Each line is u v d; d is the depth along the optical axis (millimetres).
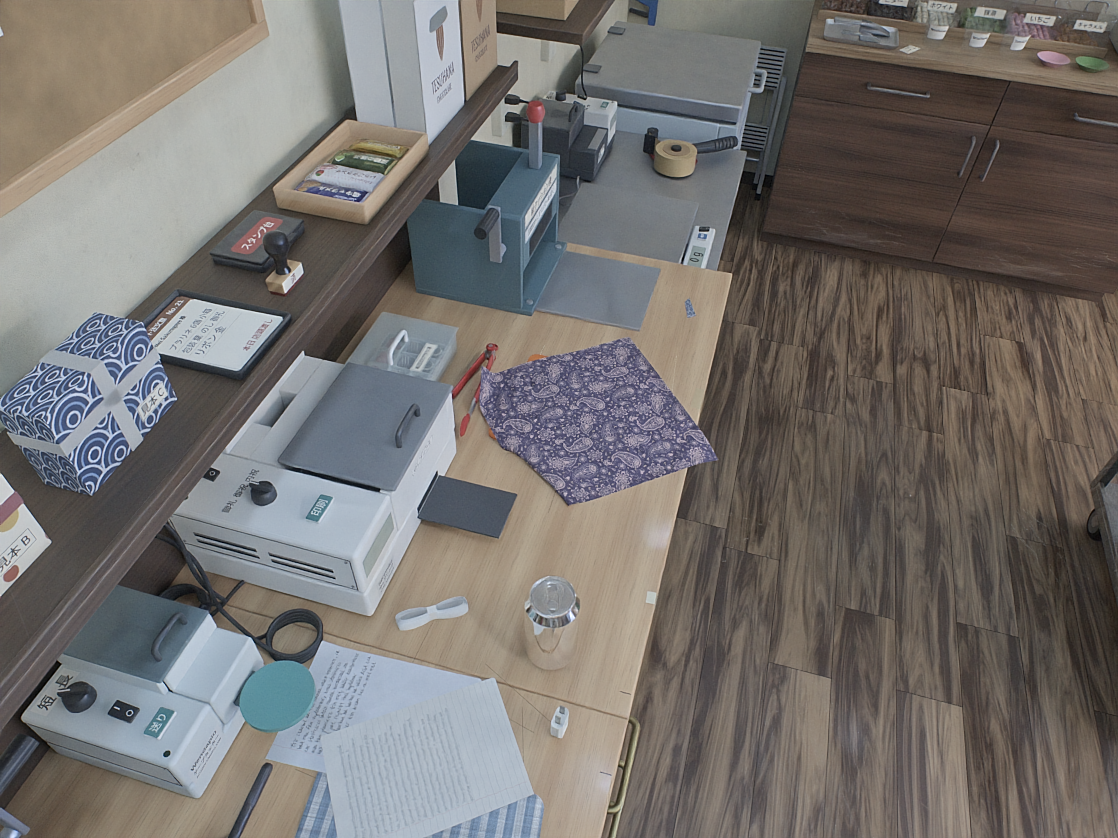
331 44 1168
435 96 1170
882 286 3030
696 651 1942
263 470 1003
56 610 619
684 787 1718
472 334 1427
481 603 1048
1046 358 2771
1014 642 1994
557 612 905
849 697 1875
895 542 2195
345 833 847
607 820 1665
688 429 1282
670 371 1380
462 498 1124
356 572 942
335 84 1202
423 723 933
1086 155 2611
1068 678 1932
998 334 2854
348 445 1028
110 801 861
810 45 2596
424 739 920
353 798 871
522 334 1433
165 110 879
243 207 1051
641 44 2523
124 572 679
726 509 2251
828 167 2868
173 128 896
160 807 859
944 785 1743
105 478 723
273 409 1105
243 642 883
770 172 3461
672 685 1879
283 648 993
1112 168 2617
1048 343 2829
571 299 1500
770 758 1768
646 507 1170
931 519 2256
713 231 1905
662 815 1676
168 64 852
